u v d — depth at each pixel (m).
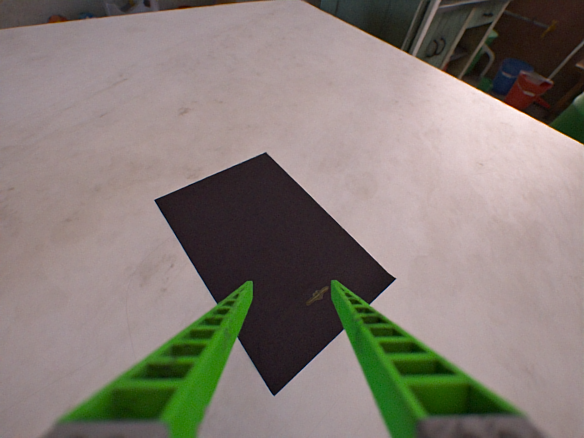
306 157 0.342
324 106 0.424
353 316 0.111
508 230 0.303
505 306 0.244
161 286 0.221
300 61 0.517
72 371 0.179
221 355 0.095
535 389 0.203
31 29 0.481
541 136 0.444
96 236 0.242
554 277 0.270
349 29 0.664
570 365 0.217
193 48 0.501
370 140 0.381
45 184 0.271
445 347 0.216
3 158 0.286
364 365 0.094
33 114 0.336
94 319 0.200
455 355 0.212
